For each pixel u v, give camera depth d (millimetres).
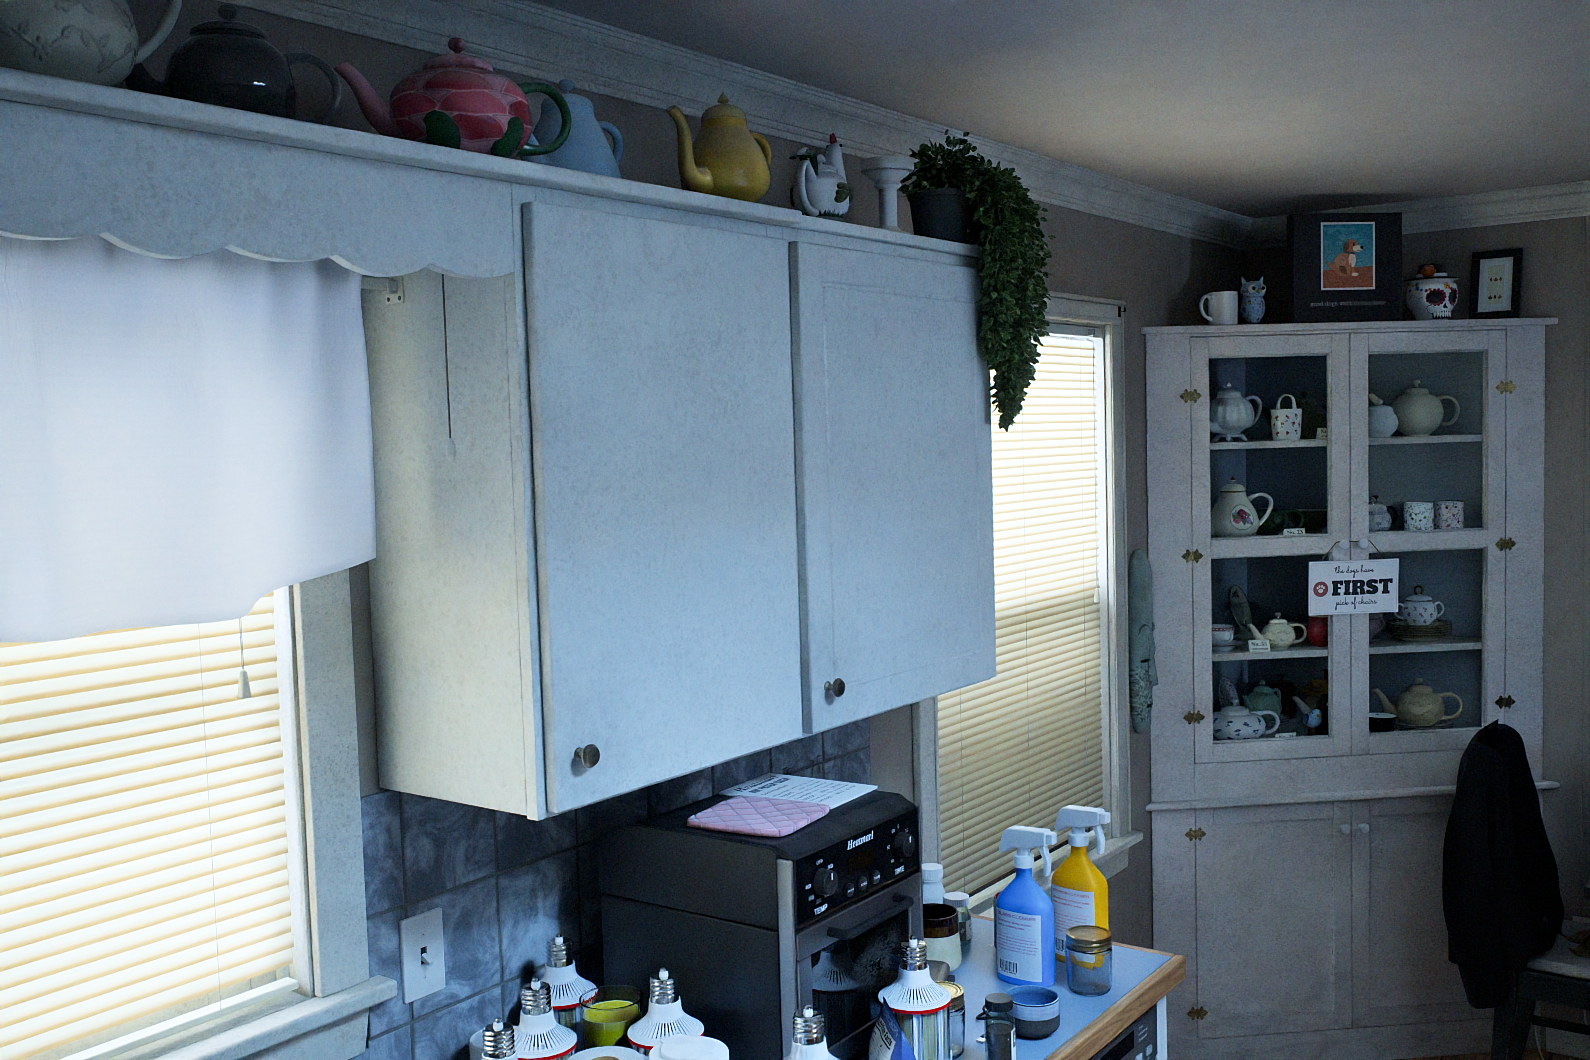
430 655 1850
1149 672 3907
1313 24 2298
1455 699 4259
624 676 1842
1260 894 4089
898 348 2348
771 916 1934
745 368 2029
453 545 1809
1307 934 4110
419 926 1974
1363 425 4022
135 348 1561
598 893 2262
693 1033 1931
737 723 2028
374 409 1882
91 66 1298
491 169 1632
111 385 1554
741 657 2033
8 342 1437
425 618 1851
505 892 2106
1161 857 4045
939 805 3072
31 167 1259
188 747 1733
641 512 1862
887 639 2336
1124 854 3858
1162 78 2627
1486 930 3609
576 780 1776
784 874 1915
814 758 2721
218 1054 1702
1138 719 3910
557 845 2188
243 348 1662
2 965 1562
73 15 1263
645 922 2068
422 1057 1989
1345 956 4117
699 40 2286
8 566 1433
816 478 2171
